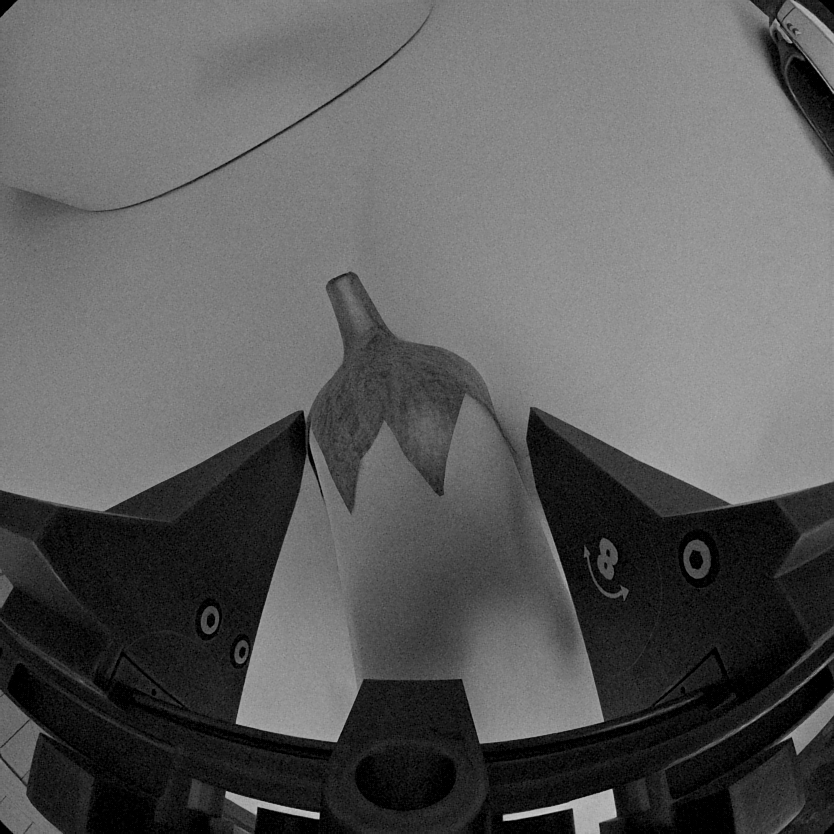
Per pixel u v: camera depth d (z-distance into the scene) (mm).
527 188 122
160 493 56
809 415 124
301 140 122
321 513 136
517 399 129
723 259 120
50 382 136
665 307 124
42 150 52
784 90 95
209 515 59
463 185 122
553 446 84
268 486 80
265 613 141
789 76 77
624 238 122
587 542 70
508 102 117
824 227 111
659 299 124
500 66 115
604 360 127
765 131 107
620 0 100
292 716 148
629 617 54
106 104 53
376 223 125
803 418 124
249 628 69
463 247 125
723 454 128
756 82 99
